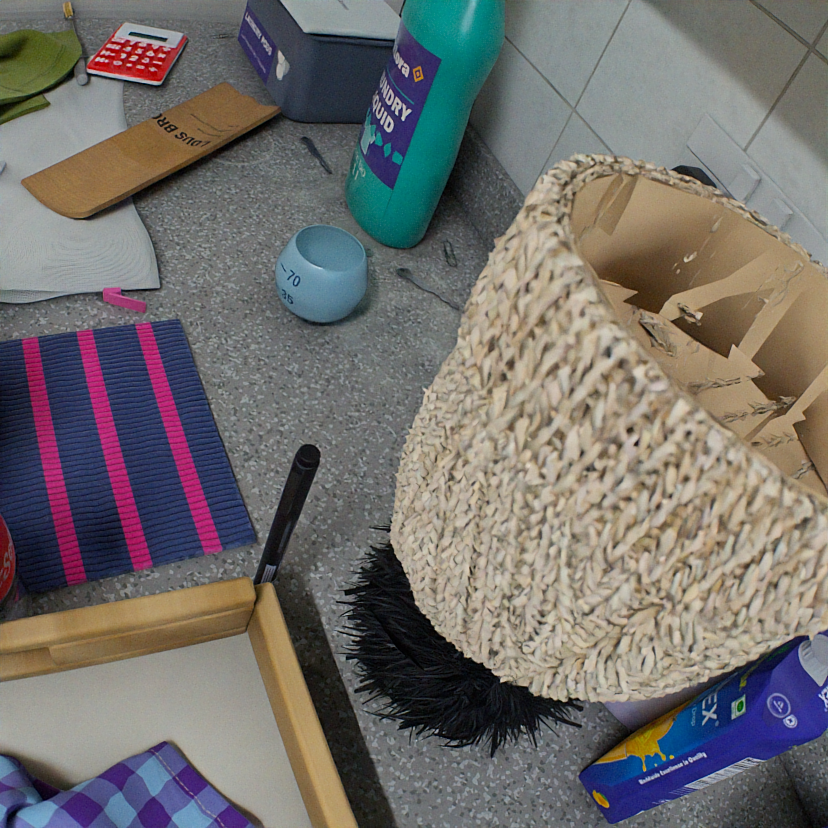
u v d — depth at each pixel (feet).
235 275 1.689
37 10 2.203
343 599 1.278
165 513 1.252
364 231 1.951
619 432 0.517
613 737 1.268
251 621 1.042
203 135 1.975
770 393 0.877
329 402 1.546
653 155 1.532
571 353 0.531
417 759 1.137
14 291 1.447
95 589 1.135
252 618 1.033
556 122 1.798
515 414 0.586
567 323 0.528
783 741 0.818
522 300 0.563
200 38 2.375
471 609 0.758
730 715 0.890
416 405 1.621
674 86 1.443
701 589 0.553
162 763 0.894
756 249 0.793
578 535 0.593
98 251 1.529
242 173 1.944
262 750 0.982
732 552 0.513
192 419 1.392
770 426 0.894
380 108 1.744
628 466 0.522
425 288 1.870
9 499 1.161
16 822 0.710
